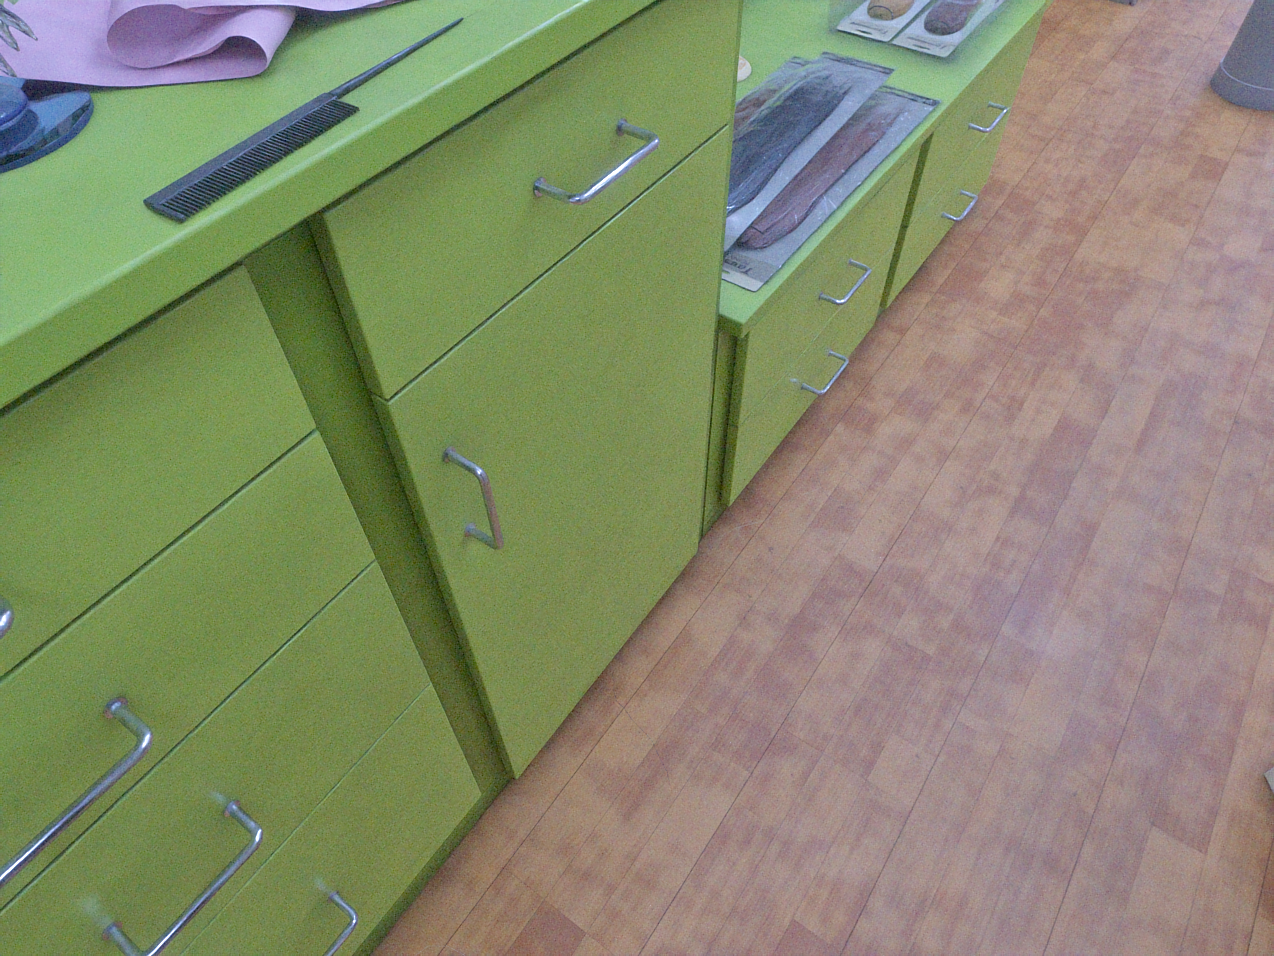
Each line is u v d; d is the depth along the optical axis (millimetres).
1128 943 992
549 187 575
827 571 1321
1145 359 1612
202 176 375
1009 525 1372
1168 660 1219
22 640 409
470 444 654
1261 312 1693
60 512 396
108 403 391
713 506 1337
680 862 1054
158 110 419
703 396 1027
